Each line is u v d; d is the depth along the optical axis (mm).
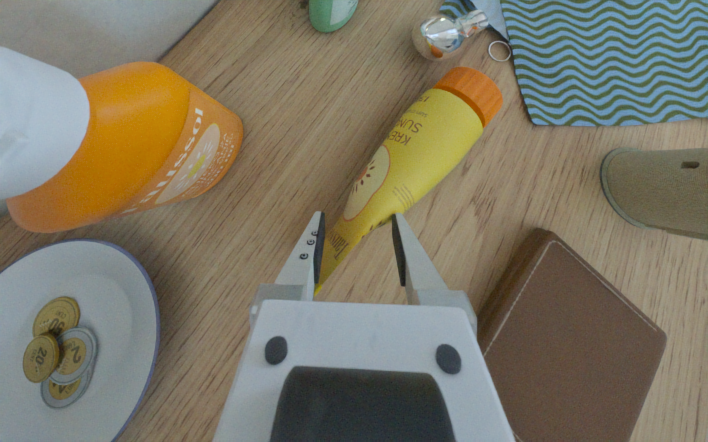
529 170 230
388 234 208
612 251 215
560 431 165
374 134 231
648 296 207
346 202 214
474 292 200
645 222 216
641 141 245
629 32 259
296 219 208
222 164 190
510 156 233
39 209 86
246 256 198
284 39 253
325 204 212
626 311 187
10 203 86
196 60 242
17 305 171
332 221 209
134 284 175
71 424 156
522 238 214
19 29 144
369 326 84
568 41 255
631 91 257
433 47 213
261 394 69
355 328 83
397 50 257
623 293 206
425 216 214
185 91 122
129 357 168
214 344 181
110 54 200
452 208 217
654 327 186
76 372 164
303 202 212
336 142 227
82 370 164
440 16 230
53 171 71
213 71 239
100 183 92
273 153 221
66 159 72
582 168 234
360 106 238
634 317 187
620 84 258
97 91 90
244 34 252
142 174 105
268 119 230
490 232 213
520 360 175
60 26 160
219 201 208
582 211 223
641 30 259
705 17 265
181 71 238
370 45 257
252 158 219
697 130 251
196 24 261
